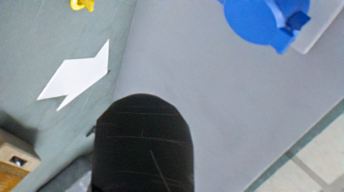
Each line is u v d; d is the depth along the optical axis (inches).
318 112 15.81
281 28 13.00
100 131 4.12
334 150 17.03
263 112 18.17
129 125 3.93
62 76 21.75
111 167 3.81
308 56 15.06
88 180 36.37
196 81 21.00
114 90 28.83
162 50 22.17
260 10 13.25
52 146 27.78
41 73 20.10
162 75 23.24
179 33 20.38
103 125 4.14
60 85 22.30
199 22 18.88
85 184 37.78
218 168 22.91
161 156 3.76
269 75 16.95
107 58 24.21
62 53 20.21
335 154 17.08
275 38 13.30
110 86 27.77
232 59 18.24
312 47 14.76
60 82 22.06
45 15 17.08
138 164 3.72
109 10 20.58
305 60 15.24
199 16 18.70
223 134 21.18
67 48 20.22
